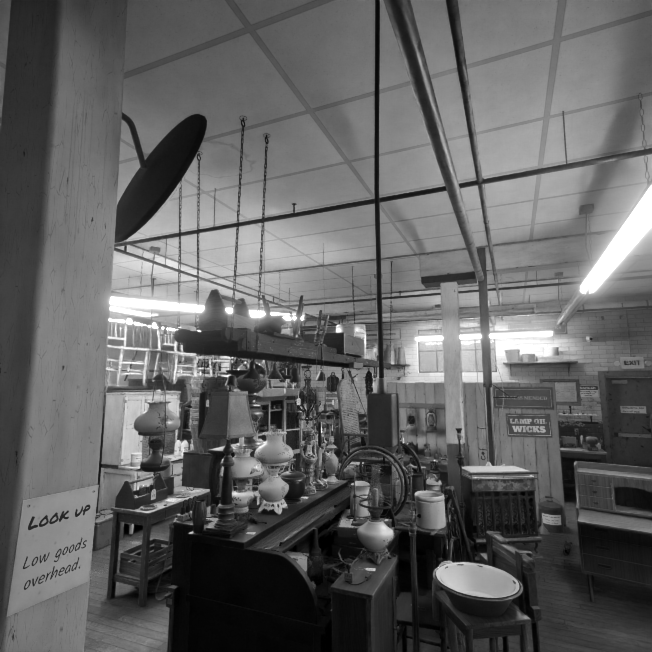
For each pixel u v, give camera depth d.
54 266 0.923
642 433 7.433
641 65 2.128
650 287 6.930
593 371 7.647
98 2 1.068
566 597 3.908
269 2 1.764
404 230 4.334
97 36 1.059
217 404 2.388
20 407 0.863
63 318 0.935
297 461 6.652
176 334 2.456
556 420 6.015
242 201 3.648
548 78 2.203
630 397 7.558
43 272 0.902
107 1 1.093
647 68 2.148
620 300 7.618
